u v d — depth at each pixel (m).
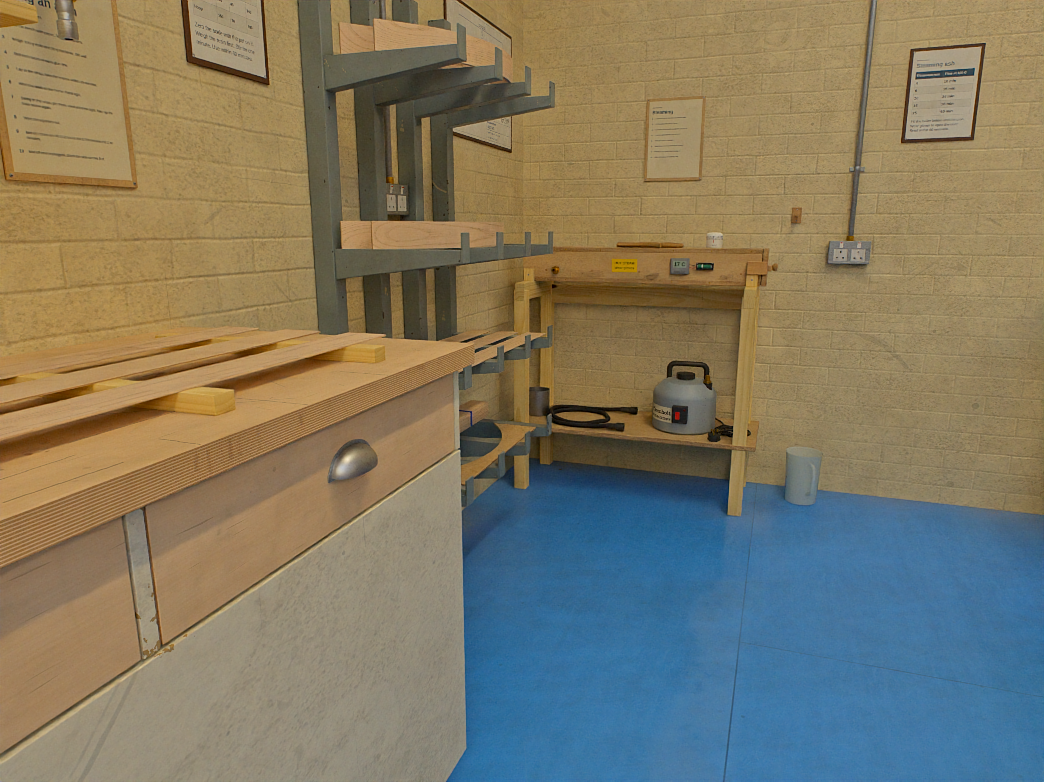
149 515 0.630
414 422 1.087
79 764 0.580
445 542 1.222
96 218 1.212
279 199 1.645
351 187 1.912
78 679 0.576
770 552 2.423
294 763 0.859
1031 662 1.810
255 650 0.776
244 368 0.863
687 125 2.867
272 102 1.598
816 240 2.804
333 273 1.769
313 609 0.872
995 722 1.590
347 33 1.639
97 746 0.595
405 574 1.092
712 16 2.759
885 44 2.591
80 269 1.192
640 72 2.889
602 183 3.033
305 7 1.643
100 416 0.740
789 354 2.928
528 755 1.490
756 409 3.019
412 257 1.693
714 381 3.053
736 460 2.682
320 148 1.707
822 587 2.187
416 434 1.096
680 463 3.179
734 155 2.838
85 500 0.539
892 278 2.744
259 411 0.761
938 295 2.704
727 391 3.043
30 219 1.106
